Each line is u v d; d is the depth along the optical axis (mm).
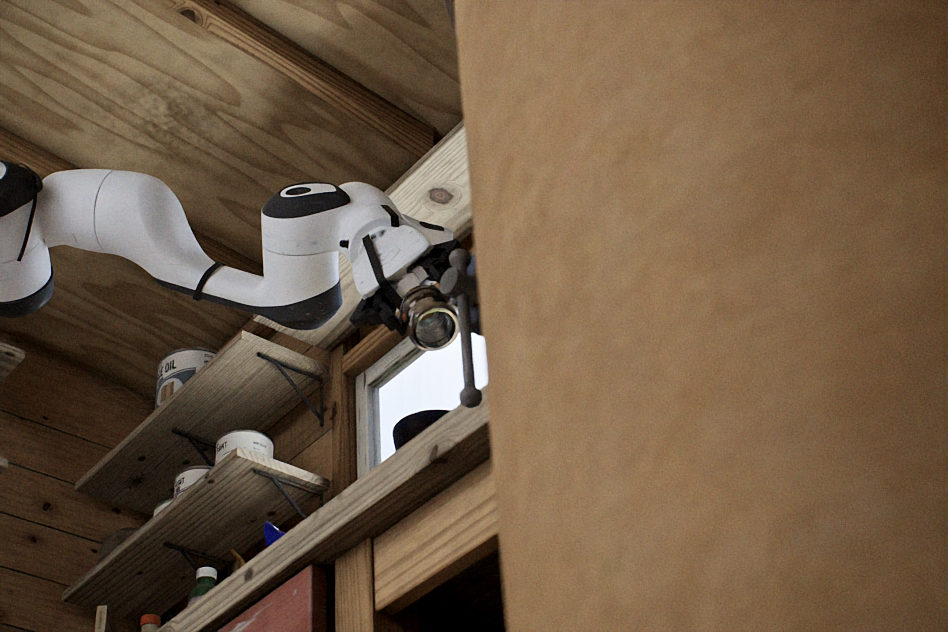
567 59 685
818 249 516
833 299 502
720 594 485
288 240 1846
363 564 1466
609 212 612
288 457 3001
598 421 575
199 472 2883
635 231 593
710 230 557
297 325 1894
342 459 2742
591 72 662
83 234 1919
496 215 732
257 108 2833
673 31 623
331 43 2716
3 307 1929
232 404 2955
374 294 1747
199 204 3023
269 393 2934
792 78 563
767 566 474
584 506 569
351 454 2761
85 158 2933
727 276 540
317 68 2718
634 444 548
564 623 565
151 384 3458
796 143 546
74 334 3328
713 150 574
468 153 841
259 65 2755
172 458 3093
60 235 1926
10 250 1878
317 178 2966
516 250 690
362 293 1713
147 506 3233
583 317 607
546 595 587
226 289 1918
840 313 498
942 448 451
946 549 434
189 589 2999
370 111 2758
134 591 2992
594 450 572
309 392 3032
